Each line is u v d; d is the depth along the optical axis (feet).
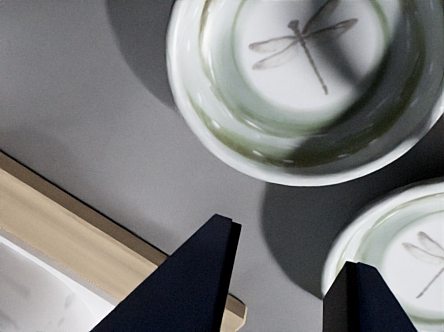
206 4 0.630
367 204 0.676
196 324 0.247
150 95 0.754
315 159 0.680
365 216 0.675
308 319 0.872
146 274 0.855
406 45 0.607
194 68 0.667
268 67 0.665
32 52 0.768
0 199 0.857
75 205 0.855
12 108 0.822
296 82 0.666
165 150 0.790
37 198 0.837
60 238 0.864
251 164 0.685
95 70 0.757
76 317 0.869
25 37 0.759
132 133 0.790
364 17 0.610
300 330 0.888
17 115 0.826
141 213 0.855
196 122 0.674
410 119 0.617
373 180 0.731
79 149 0.827
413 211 0.703
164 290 0.263
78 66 0.760
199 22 0.641
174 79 0.652
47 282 0.866
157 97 0.753
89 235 0.846
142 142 0.793
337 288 0.330
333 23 0.622
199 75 0.673
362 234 0.727
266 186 0.776
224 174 0.784
